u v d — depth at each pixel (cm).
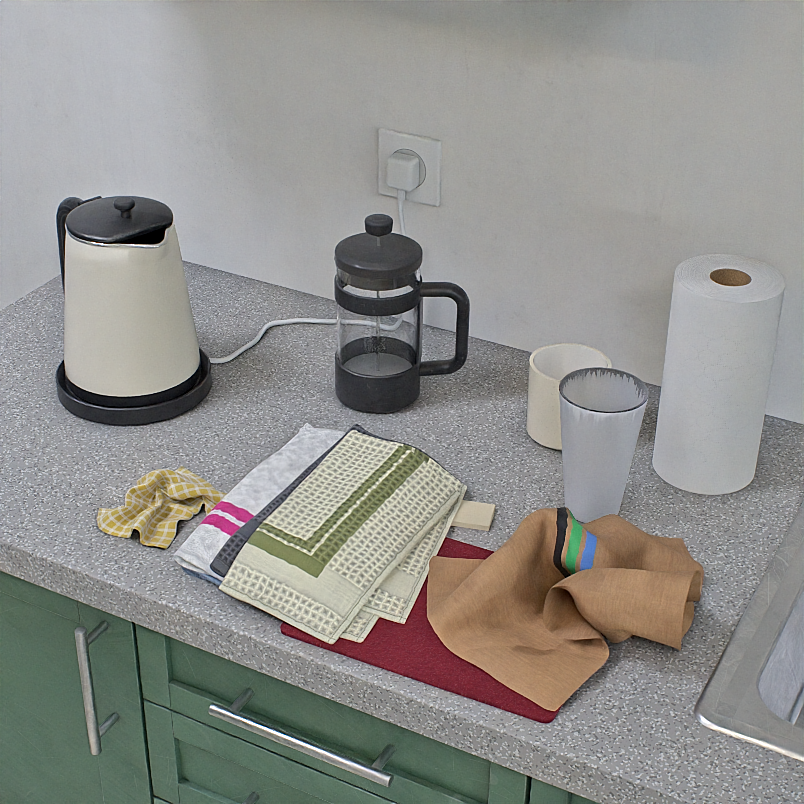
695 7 153.3
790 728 126.9
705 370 149.9
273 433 166.5
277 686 145.8
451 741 130.2
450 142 175.0
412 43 171.3
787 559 147.2
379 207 184.3
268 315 190.5
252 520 145.0
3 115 207.9
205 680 150.9
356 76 177.0
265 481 152.5
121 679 156.5
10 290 224.0
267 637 136.7
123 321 162.6
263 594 139.1
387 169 176.9
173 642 150.5
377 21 172.2
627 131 163.5
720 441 153.7
